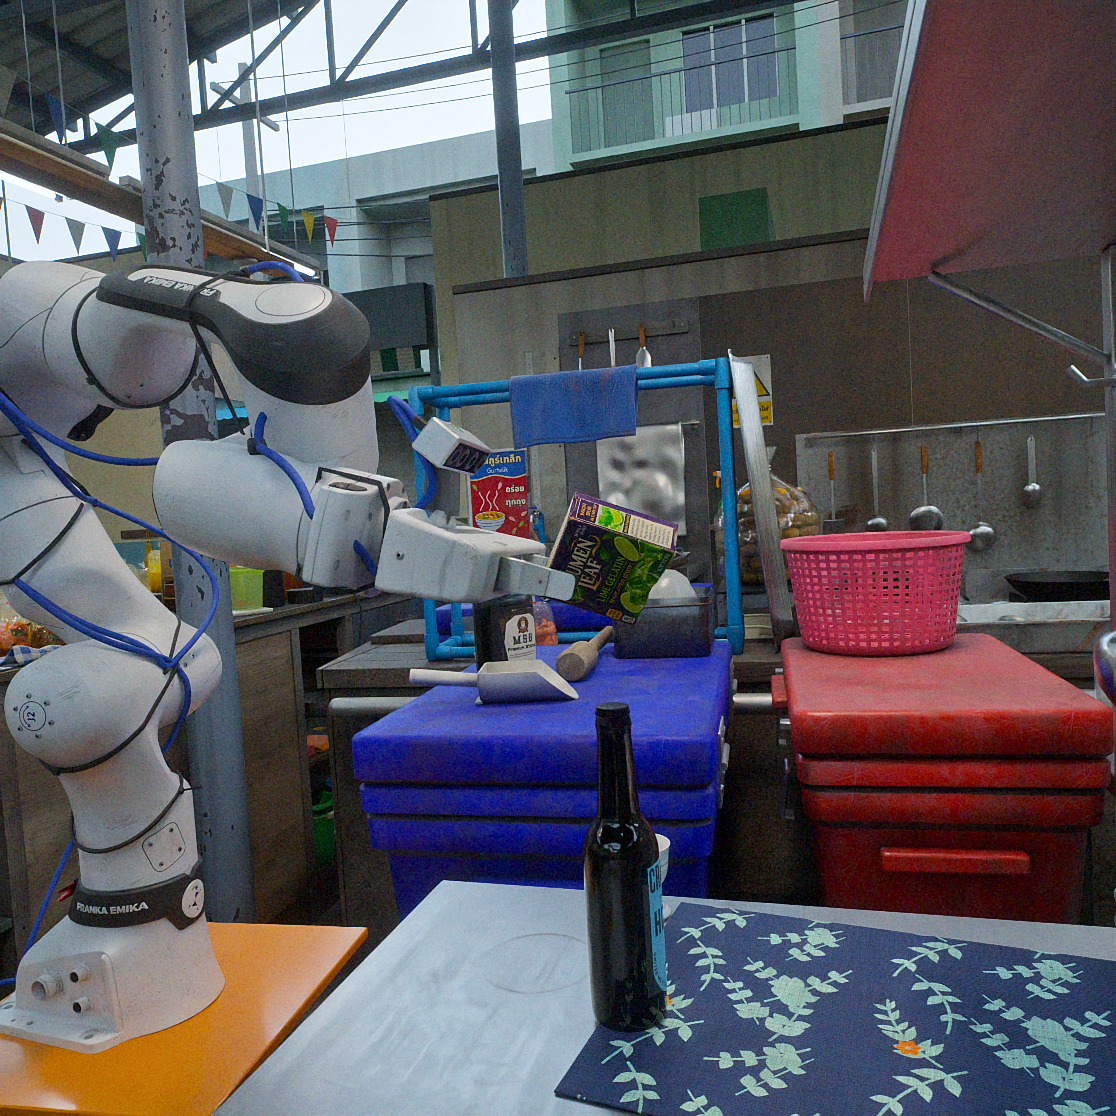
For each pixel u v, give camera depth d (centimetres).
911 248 64.8
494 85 406.0
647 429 386.0
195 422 197.0
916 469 364.2
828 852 113.7
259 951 102.1
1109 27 34.4
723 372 182.4
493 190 561.6
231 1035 85.6
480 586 53.3
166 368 76.6
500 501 417.2
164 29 192.5
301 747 256.1
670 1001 65.7
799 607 152.9
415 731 112.1
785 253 373.5
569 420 190.5
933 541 138.4
